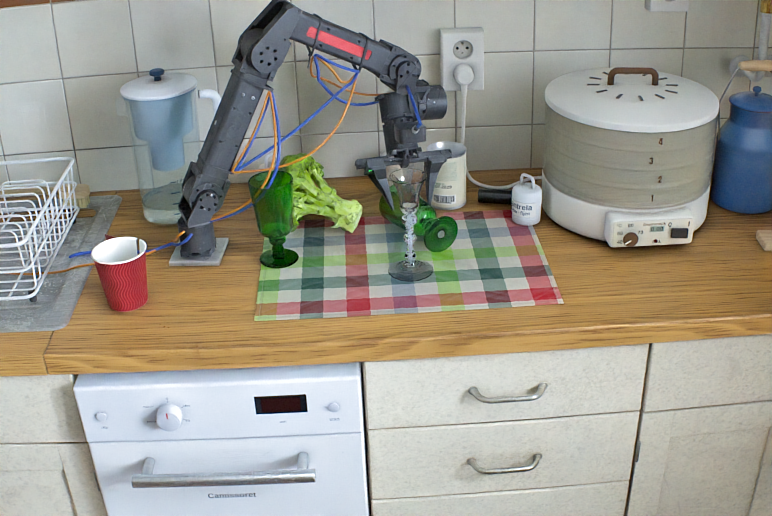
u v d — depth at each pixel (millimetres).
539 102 1878
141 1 1750
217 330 1449
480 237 1679
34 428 1496
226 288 1559
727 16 1803
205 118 1867
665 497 1627
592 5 1787
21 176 1906
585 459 1568
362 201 1829
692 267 1557
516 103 1877
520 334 1413
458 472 1568
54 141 1873
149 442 1490
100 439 1478
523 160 1935
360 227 1731
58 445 1513
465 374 1473
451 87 1821
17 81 1810
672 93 1607
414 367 1463
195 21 1774
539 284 1529
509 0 1779
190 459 1507
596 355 1468
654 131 1525
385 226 1731
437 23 1795
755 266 1550
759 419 1548
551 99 1639
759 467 1609
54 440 1508
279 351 1410
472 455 1551
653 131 1525
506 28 1804
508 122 1895
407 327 1437
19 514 1587
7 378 1448
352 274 1582
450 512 1610
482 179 1898
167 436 1479
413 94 1653
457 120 1890
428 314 1466
